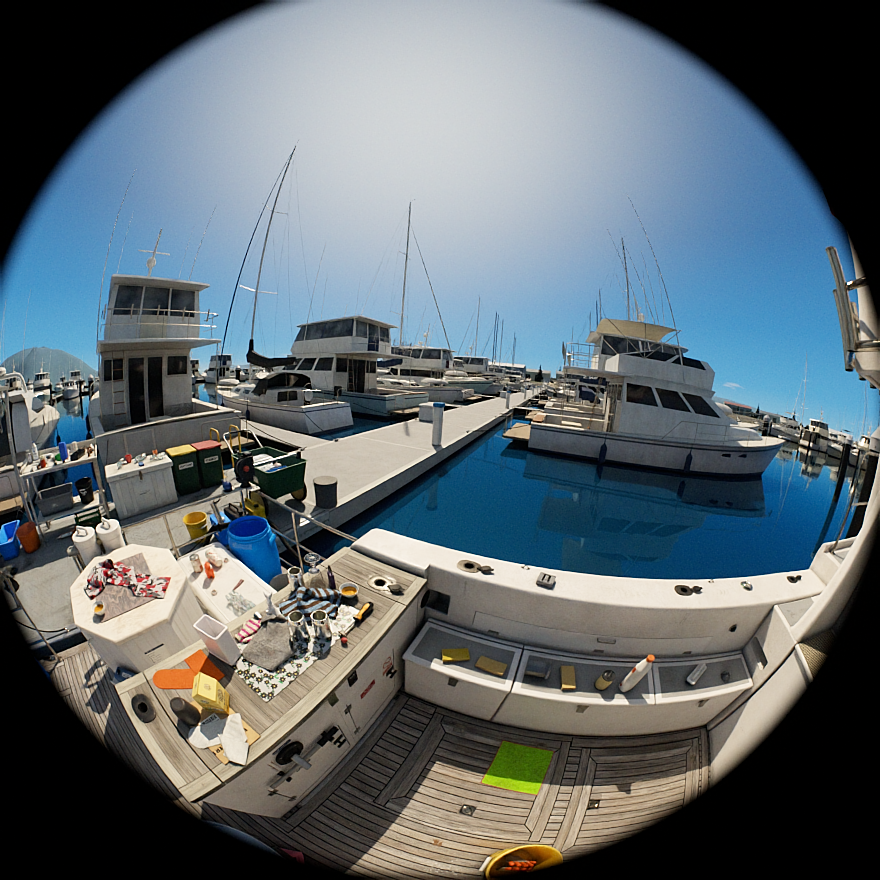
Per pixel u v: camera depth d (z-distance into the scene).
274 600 0.918
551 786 0.425
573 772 0.476
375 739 0.793
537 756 0.644
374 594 1.074
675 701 0.481
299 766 0.363
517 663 0.985
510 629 1.130
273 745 0.318
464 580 1.195
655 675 0.687
